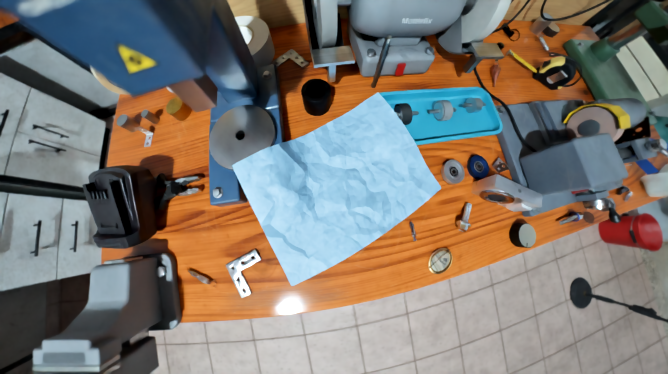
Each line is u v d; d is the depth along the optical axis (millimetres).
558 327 928
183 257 290
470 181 323
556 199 295
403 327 956
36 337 780
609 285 977
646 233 896
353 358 918
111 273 215
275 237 296
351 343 938
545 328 929
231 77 258
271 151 282
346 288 284
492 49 271
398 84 365
